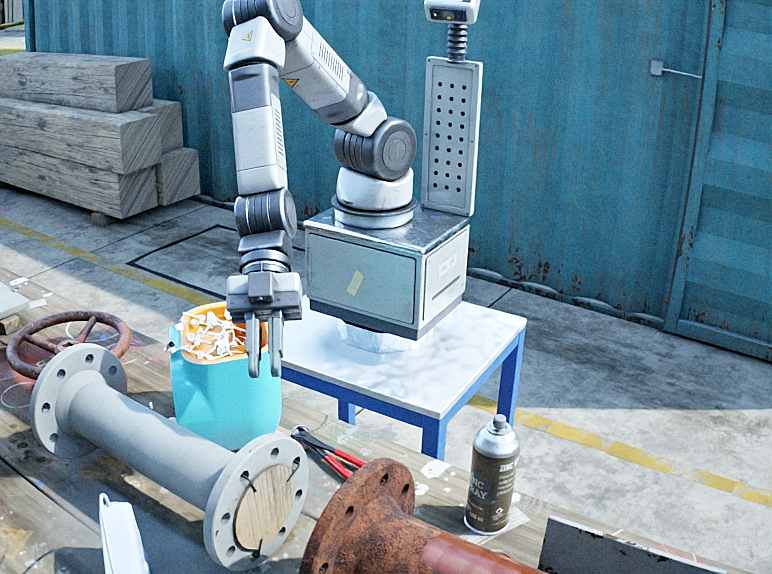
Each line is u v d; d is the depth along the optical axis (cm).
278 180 104.0
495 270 372.5
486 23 326.0
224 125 435.9
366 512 82.8
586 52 305.6
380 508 84.2
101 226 421.7
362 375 140.6
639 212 318.1
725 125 279.8
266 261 99.7
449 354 148.4
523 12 315.0
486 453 100.1
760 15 255.5
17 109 440.7
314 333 154.5
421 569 77.5
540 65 319.4
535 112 328.5
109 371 118.2
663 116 298.1
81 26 478.6
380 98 370.6
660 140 302.6
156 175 429.7
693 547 204.2
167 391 136.9
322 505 111.0
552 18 310.1
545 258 355.0
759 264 289.3
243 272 100.4
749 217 287.0
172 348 114.0
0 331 153.1
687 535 209.0
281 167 106.1
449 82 140.2
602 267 340.4
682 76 289.7
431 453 134.8
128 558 84.9
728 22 263.9
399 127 136.6
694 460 242.2
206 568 97.7
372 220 140.2
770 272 287.2
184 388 111.1
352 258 141.3
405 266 136.1
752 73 263.6
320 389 143.0
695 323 313.7
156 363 145.6
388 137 135.5
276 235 102.1
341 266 143.3
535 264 358.8
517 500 113.0
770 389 282.3
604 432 257.6
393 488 88.2
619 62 302.5
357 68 374.6
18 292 171.7
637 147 308.6
